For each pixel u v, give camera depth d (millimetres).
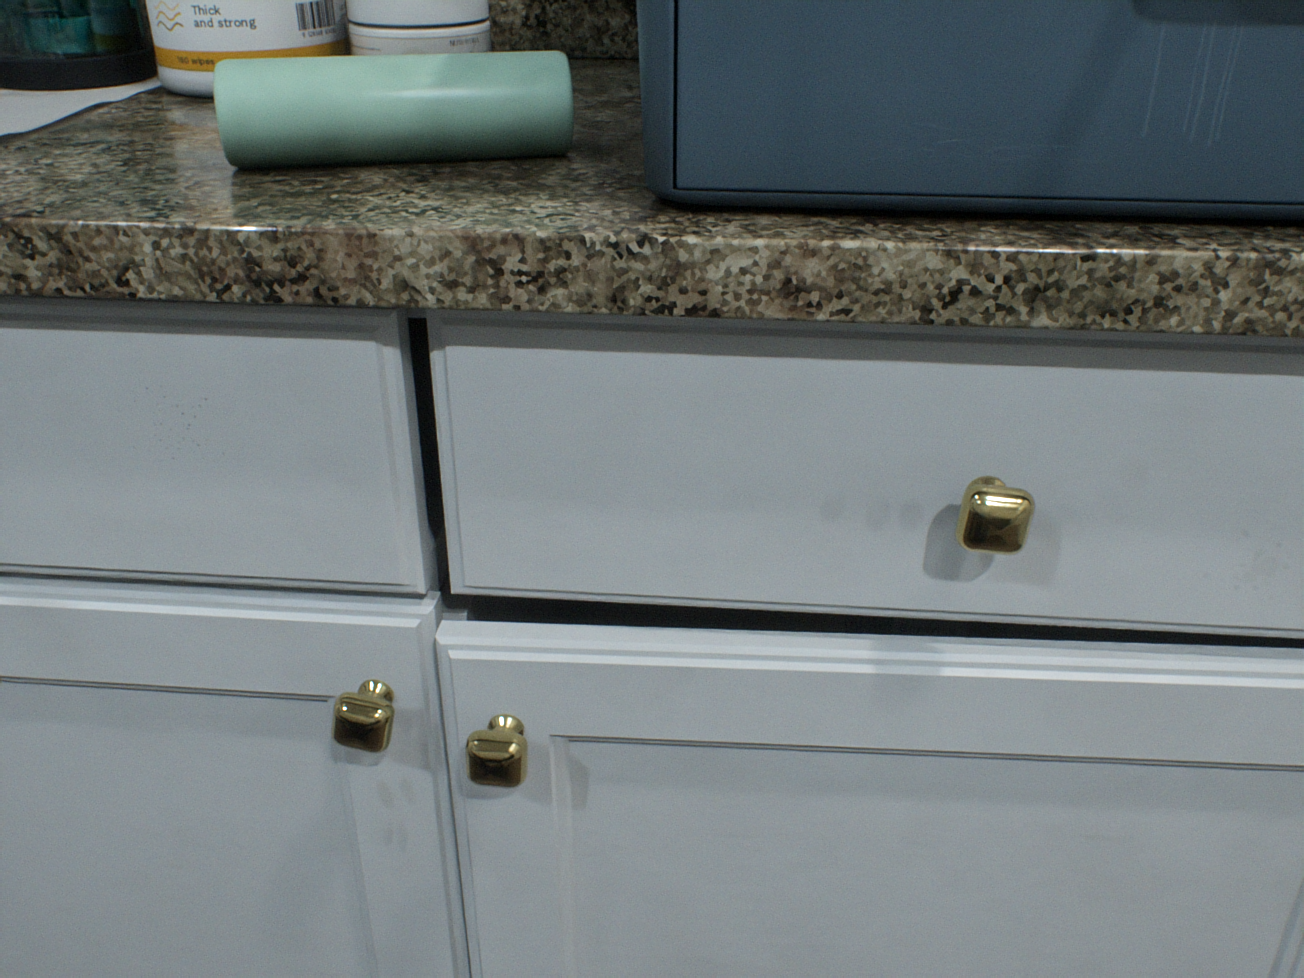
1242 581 517
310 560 556
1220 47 422
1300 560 510
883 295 448
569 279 456
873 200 462
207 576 570
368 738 564
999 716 554
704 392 499
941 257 439
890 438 501
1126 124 438
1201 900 610
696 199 469
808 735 567
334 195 499
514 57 537
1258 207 449
